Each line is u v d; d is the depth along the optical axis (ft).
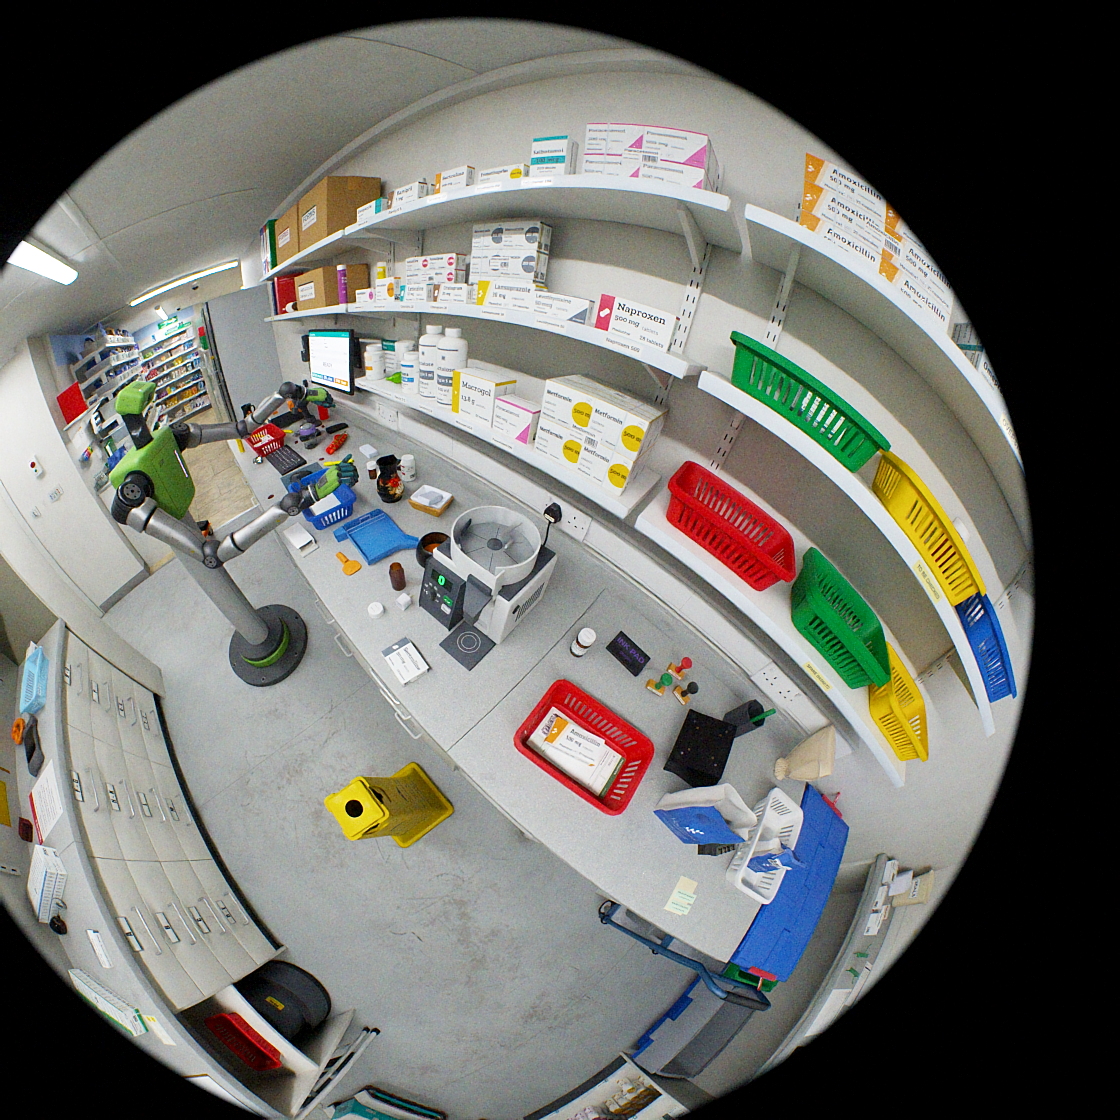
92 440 3.793
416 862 3.456
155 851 1.658
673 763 1.723
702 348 1.232
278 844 3.278
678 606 2.259
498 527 2.360
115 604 5.391
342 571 2.804
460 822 3.897
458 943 2.645
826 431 0.651
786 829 1.245
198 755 3.845
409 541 3.033
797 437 0.732
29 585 1.350
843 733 1.216
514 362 2.288
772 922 0.777
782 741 1.855
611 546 2.504
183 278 3.800
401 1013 1.661
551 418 1.679
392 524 3.149
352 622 2.483
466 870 3.428
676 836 1.509
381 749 4.507
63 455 2.566
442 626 2.524
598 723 1.986
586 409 1.494
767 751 1.821
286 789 3.871
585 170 0.573
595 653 2.444
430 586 2.381
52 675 1.469
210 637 5.326
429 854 3.553
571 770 1.859
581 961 2.347
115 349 4.104
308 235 1.840
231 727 4.312
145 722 3.231
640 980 1.884
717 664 2.247
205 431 2.970
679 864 1.367
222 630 5.467
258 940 1.830
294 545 2.893
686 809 1.343
